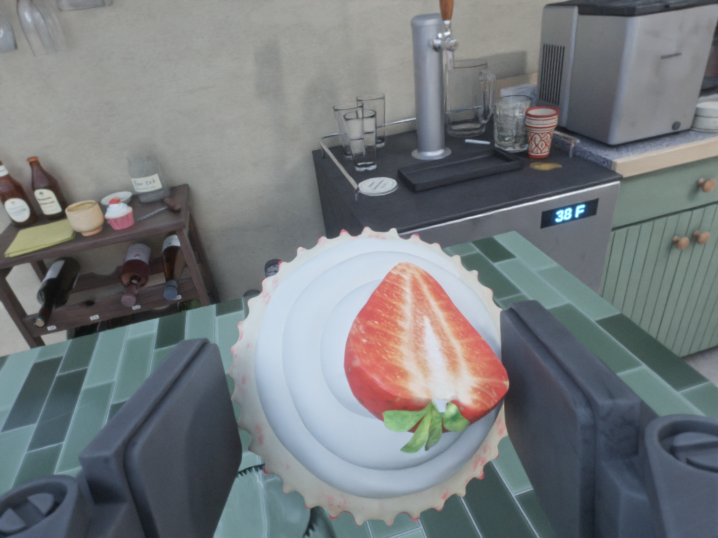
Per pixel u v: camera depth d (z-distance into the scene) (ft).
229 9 4.161
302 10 4.316
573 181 3.468
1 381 2.150
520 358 0.276
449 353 0.258
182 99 4.416
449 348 0.261
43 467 1.700
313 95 4.711
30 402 2.006
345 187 3.913
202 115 4.530
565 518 0.228
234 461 0.329
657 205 3.975
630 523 0.180
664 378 1.701
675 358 1.774
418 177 3.879
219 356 0.326
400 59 4.760
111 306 4.252
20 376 2.165
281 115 4.724
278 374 0.325
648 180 3.813
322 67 4.604
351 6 4.406
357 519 0.337
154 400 0.243
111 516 0.202
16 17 3.792
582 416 0.197
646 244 4.167
